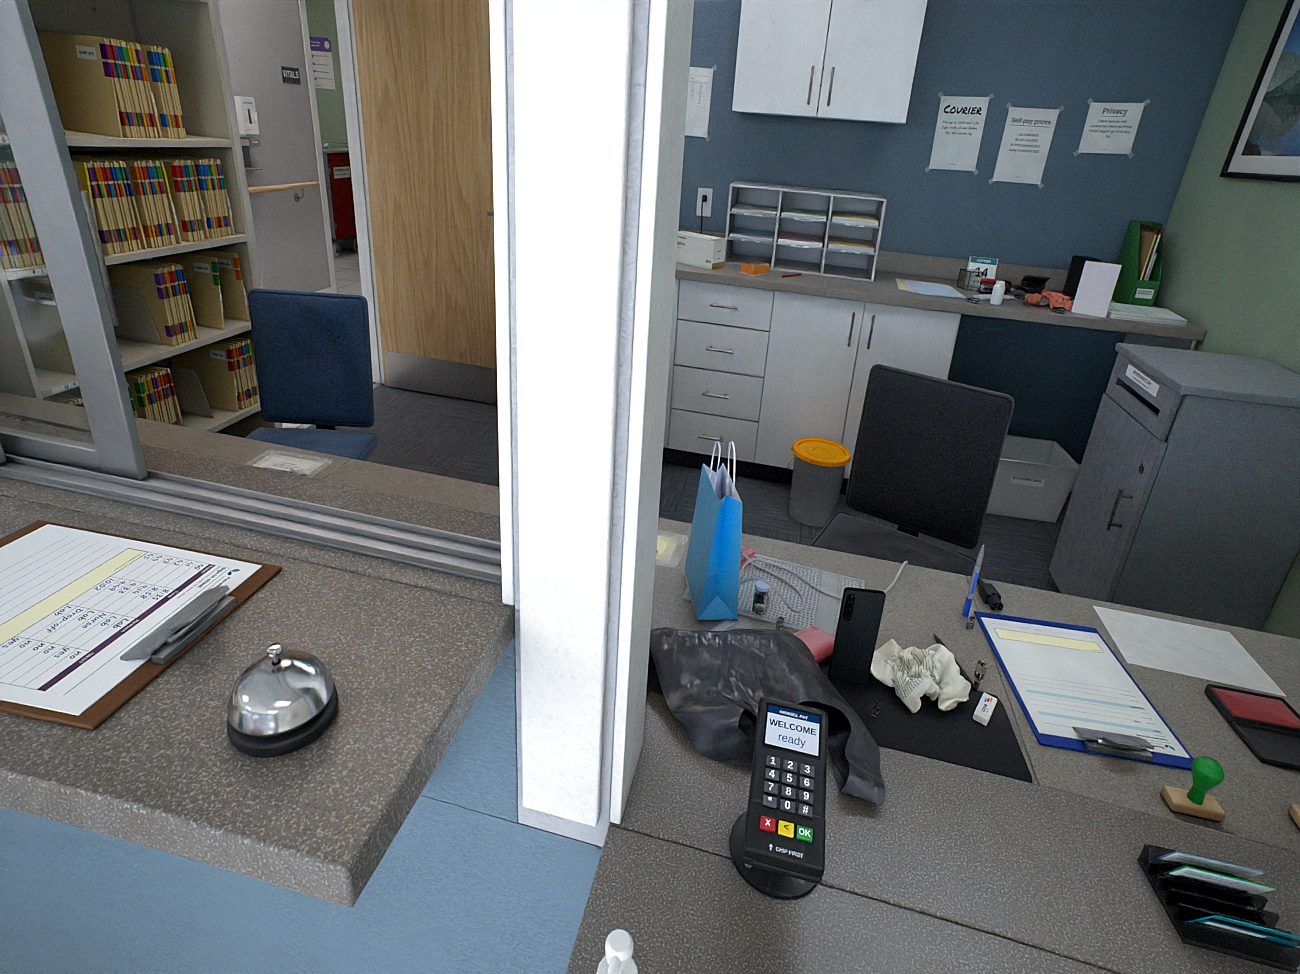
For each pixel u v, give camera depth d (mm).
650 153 558
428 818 899
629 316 608
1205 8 3005
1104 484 2554
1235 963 742
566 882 878
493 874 906
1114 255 3369
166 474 921
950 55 3251
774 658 1003
